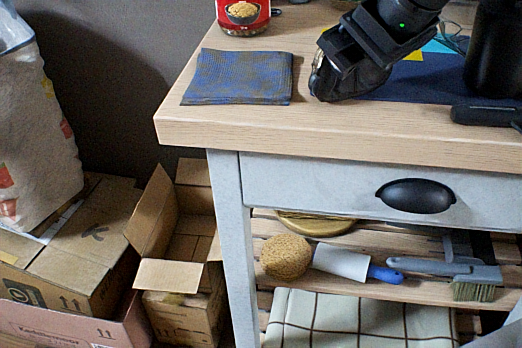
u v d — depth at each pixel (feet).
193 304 3.638
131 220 3.445
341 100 1.856
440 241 3.033
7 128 3.040
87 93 3.987
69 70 3.853
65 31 3.602
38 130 3.273
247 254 2.463
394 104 1.849
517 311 2.546
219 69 2.075
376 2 1.536
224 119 1.801
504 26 1.602
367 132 1.713
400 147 1.728
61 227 3.761
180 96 1.942
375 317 3.594
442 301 2.700
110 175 4.319
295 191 2.073
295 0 2.703
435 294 2.738
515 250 2.965
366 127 1.733
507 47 1.644
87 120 4.196
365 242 3.063
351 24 1.521
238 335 3.045
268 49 2.261
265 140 1.813
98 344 3.842
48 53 3.768
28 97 3.135
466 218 2.010
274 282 2.843
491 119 1.677
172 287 3.290
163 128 1.859
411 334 3.467
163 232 3.924
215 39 2.366
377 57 1.505
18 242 3.588
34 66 3.075
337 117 1.790
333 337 3.461
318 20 2.517
